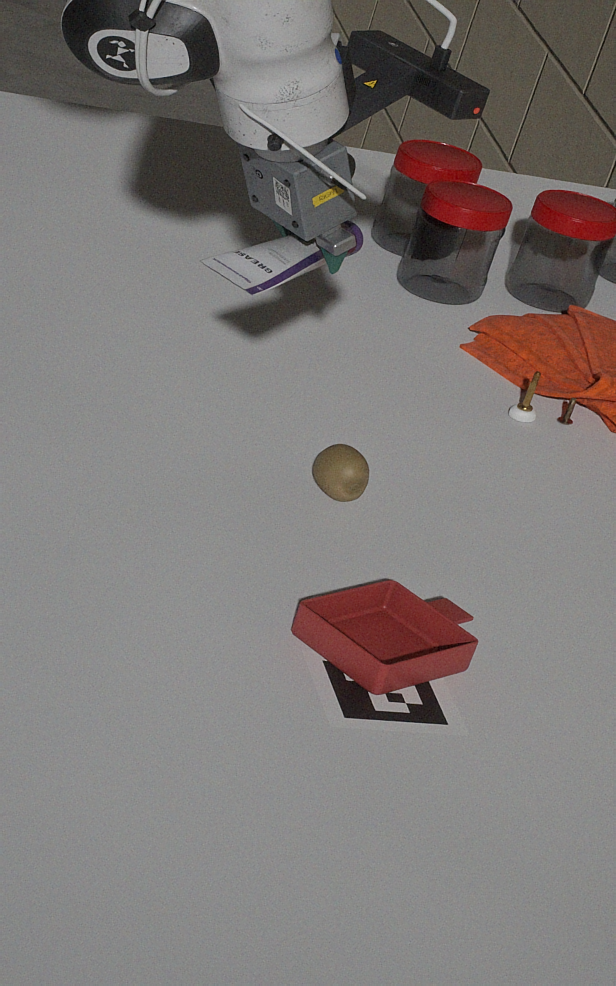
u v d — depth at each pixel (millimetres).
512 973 1430
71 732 1551
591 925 1490
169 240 2332
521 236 2563
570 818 1591
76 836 1454
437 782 1594
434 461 2027
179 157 2544
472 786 1599
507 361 2235
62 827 1459
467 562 1879
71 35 1640
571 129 3363
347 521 1895
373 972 1402
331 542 1858
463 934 1453
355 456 1902
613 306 2440
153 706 1599
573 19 3424
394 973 1405
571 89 3388
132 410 1985
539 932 1472
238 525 1849
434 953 1430
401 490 1965
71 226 2308
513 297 2401
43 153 2465
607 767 1658
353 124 1745
